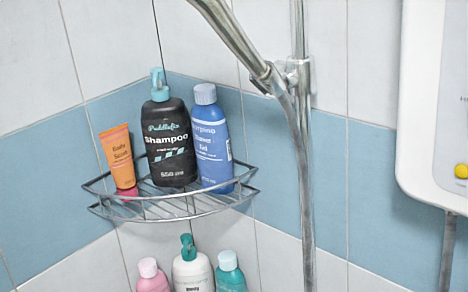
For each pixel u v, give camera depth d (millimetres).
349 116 741
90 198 949
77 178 919
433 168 568
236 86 875
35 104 828
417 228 739
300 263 950
